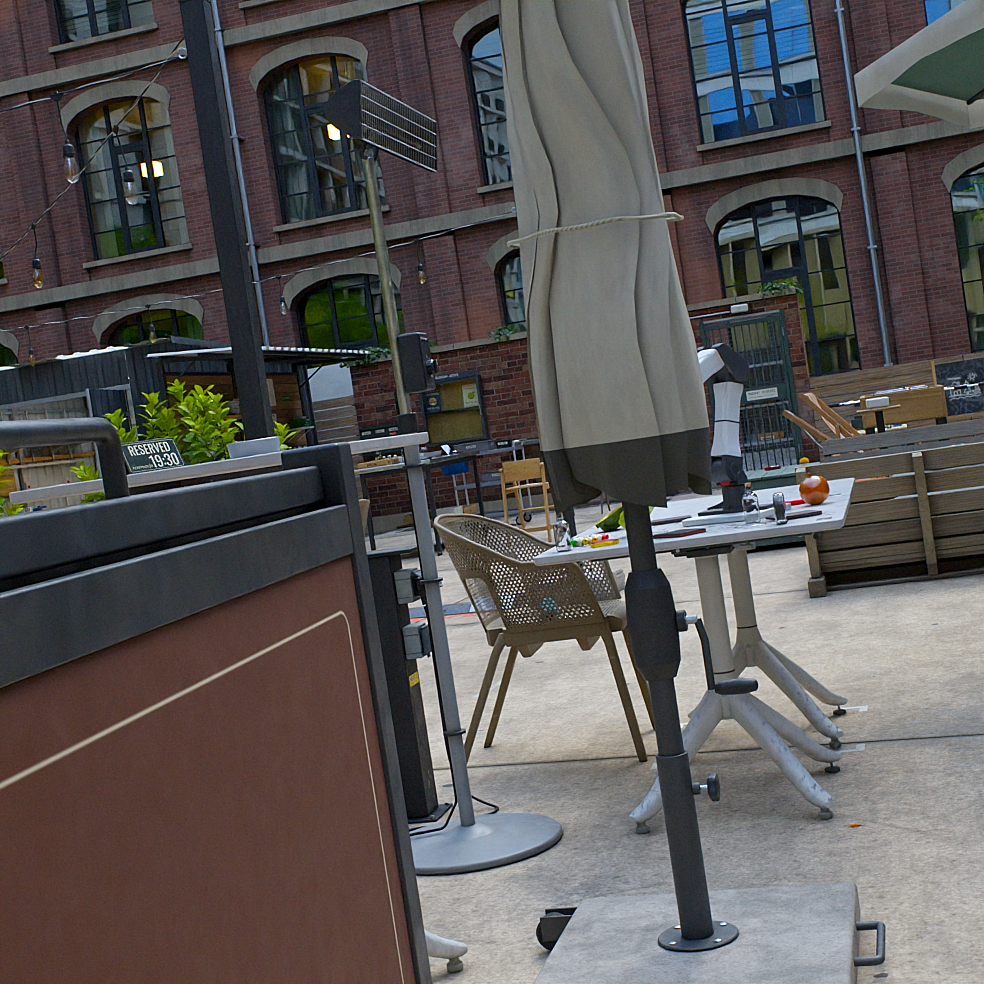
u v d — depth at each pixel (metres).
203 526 0.985
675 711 2.829
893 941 2.927
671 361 2.695
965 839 3.487
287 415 17.783
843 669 5.756
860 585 7.916
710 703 4.050
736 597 4.800
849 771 4.245
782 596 8.038
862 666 5.759
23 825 0.691
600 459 2.697
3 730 0.686
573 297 2.709
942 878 3.245
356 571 1.255
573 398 2.723
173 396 15.033
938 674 5.398
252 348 4.450
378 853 1.214
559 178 2.714
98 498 9.958
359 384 19.625
